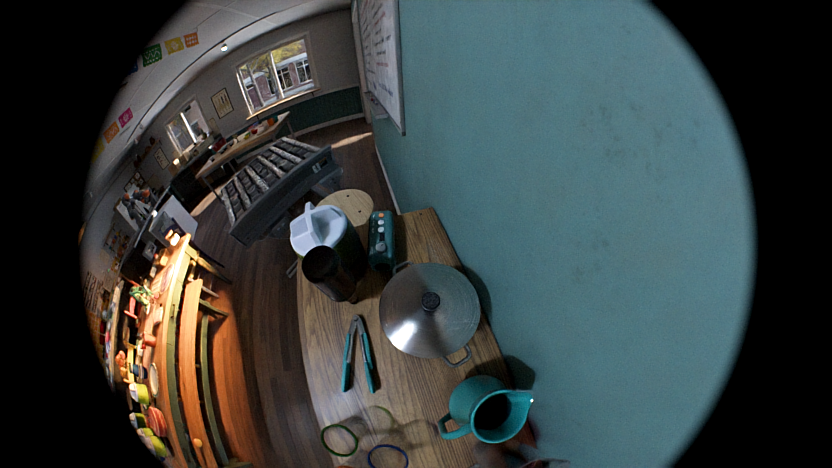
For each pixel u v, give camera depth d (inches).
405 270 14.19
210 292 46.38
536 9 2.42
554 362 8.53
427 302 11.22
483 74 7.81
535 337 10.44
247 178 45.49
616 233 4.39
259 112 94.56
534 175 7.85
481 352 15.81
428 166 23.26
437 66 11.72
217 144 57.39
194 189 93.06
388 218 21.48
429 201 27.57
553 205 7.27
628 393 3.00
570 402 6.65
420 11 8.73
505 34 4.71
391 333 11.57
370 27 25.46
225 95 67.57
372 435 11.26
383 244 18.84
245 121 96.75
